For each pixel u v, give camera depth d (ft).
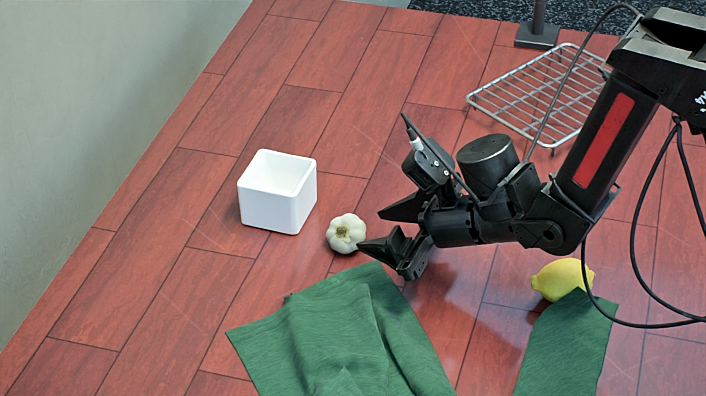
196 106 5.238
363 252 4.277
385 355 3.953
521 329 4.095
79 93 5.000
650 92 3.268
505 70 5.422
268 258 4.418
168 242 4.503
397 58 5.524
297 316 4.087
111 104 5.314
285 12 5.891
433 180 3.959
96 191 5.322
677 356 3.979
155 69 5.712
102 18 5.083
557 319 4.117
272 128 5.091
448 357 3.996
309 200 4.569
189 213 4.640
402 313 4.158
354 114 5.163
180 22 5.906
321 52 5.581
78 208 5.179
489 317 4.145
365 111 5.180
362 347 4.003
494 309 4.176
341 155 4.925
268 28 5.769
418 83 5.350
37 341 4.097
